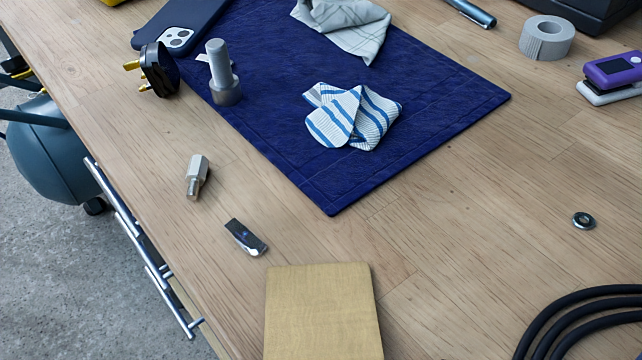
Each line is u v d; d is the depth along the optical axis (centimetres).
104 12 66.8
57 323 134.8
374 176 45.4
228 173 47.1
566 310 36.8
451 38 59.7
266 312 36.7
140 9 67.0
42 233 154.5
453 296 37.9
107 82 56.9
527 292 37.9
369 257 40.4
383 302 37.8
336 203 43.5
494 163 46.5
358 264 39.5
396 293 38.3
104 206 159.5
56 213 159.5
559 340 35.4
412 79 54.4
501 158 46.9
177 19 62.0
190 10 63.2
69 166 129.5
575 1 57.6
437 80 54.1
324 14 58.8
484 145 48.1
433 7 64.3
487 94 52.2
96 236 152.9
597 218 42.0
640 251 39.8
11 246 151.9
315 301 37.2
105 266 145.8
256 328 36.9
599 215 42.2
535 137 48.5
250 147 49.2
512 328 36.1
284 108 52.0
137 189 46.2
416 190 44.8
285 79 55.1
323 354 33.9
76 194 134.8
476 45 58.6
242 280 39.5
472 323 36.5
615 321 35.5
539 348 34.4
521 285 38.3
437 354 35.1
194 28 60.5
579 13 57.9
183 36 59.4
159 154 49.1
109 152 49.5
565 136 48.4
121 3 68.2
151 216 44.1
